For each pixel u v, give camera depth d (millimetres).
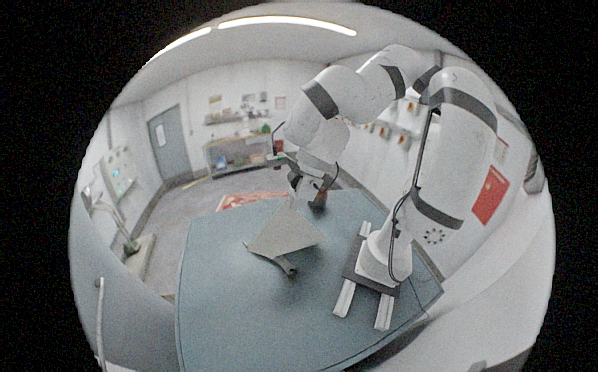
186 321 282
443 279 1336
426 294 397
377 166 2000
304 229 408
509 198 391
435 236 155
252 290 376
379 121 1517
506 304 73
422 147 149
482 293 201
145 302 326
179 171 2508
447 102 54
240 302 350
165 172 2276
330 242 509
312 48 992
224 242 470
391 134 1513
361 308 368
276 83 1923
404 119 1209
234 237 488
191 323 283
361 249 446
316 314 352
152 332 294
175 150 2074
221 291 360
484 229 756
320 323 338
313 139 209
